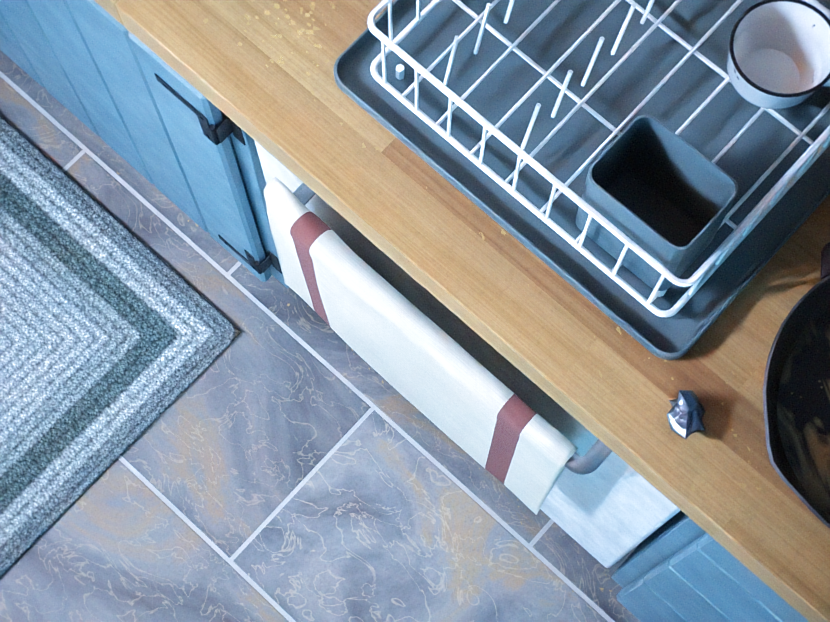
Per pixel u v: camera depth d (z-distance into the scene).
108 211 2.236
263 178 1.693
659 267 1.129
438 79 1.295
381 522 2.100
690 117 1.259
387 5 1.319
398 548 2.090
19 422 2.137
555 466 1.419
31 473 2.115
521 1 1.316
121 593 2.074
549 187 1.266
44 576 2.082
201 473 2.121
